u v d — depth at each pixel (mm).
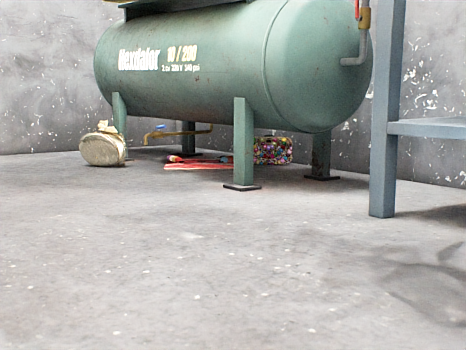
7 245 1367
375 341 873
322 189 2075
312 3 1888
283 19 1873
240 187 2035
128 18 2780
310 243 1385
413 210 1748
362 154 2421
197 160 2682
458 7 2055
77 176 2333
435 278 1152
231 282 1115
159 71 2383
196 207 1771
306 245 1368
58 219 1617
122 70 2624
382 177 1625
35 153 3047
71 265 1218
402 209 1760
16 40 2942
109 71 2722
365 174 2413
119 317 953
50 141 3090
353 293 1064
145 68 2465
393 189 1648
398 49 1590
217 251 1315
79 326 920
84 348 846
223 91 2094
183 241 1396
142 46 2492
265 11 1949
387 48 1580
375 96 1621
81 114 3167
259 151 2652
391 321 945
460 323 944
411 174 2248
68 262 1238
